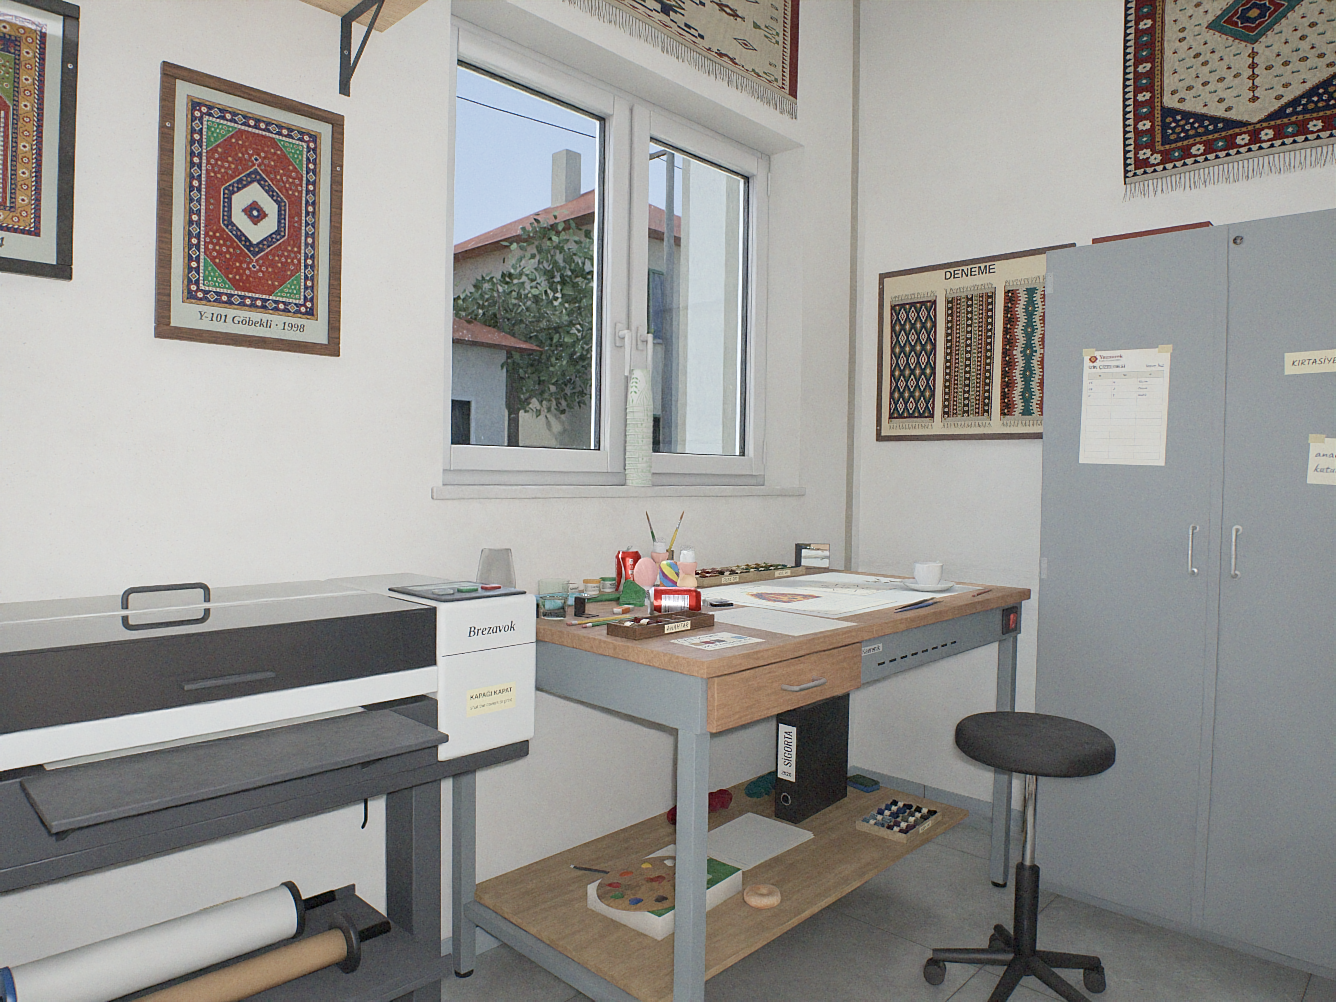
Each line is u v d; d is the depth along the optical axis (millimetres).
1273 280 1993
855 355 3219
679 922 1482
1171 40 2501
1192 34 2461
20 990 1221
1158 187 2545
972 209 2952
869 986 1955
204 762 1068
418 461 1928
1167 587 2158
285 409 1711
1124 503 2229
